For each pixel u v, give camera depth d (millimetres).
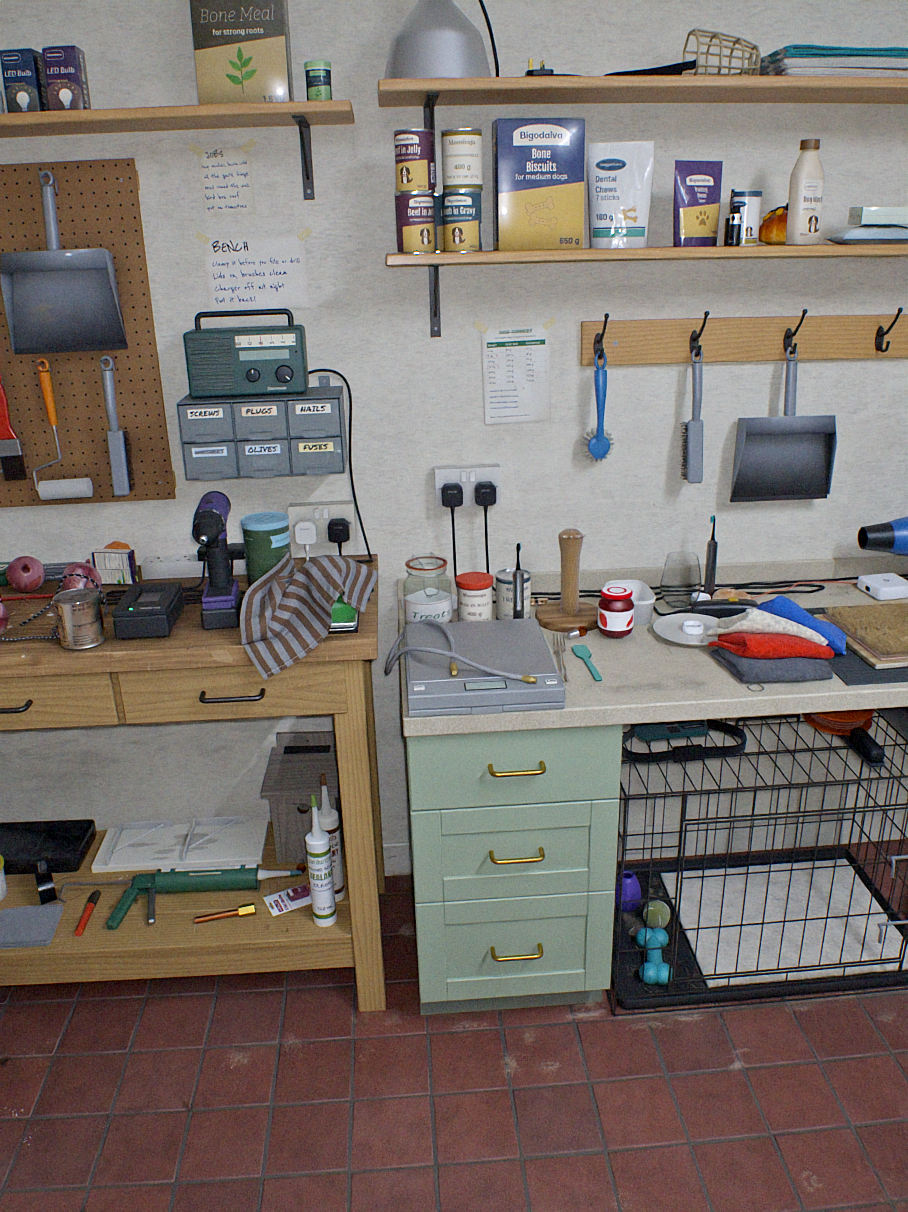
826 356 2088
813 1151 1699
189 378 1924
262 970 2011
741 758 2466
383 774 2411
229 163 1884
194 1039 1995
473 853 1829
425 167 1749
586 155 1927
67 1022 2045
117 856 2237
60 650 1702
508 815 1796
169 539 2155
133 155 1869
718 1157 1699
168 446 2056
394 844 2471
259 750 2363
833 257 2031
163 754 2349
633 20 1842
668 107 1904
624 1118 1785
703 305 2050
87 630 1695
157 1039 1996
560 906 1881
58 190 1859
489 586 2014
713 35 1763
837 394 2140
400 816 2459
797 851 2498
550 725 1708
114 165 1850
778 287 2047
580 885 1865
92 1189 1665
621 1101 1821
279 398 1915
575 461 2156
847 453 2192
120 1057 1952
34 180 1849
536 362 2067
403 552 2204
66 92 1705
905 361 2123
